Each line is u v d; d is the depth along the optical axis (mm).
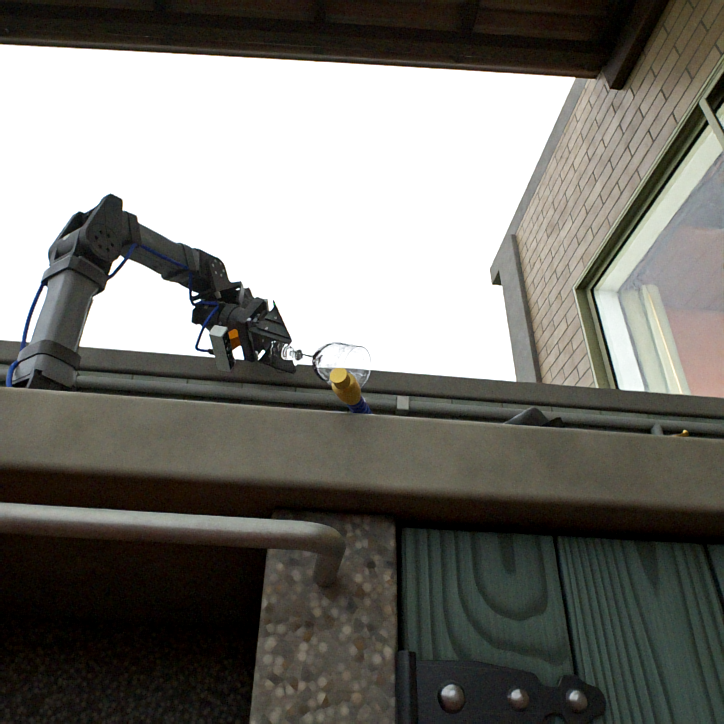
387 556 405
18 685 803
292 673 359
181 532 309
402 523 443
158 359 1092
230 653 856
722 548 442
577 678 376
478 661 375
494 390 1141
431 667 370
